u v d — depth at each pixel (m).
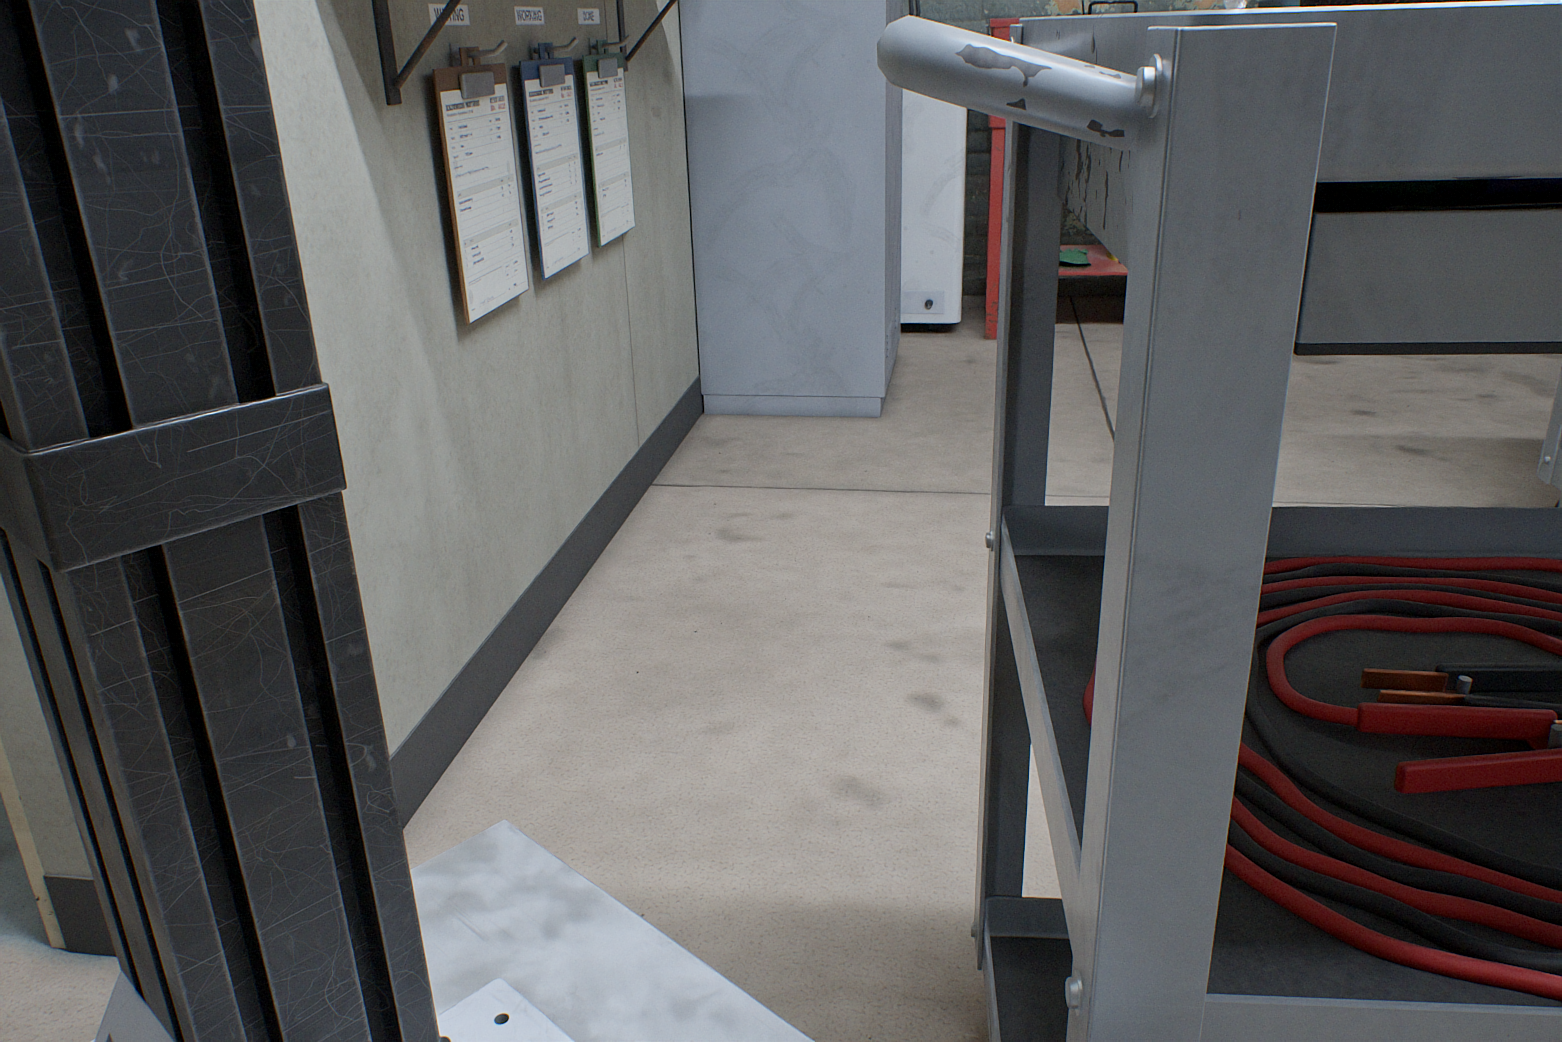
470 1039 0.515
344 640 0.292
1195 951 0.435
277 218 0.256
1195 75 0.324
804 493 2.450
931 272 3.564
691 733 1.627
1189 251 0.342
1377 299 0.387
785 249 2.787
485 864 0.640
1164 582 0.381
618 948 0.578
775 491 2.465
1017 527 0.913
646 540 2.247
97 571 0.247
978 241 4.089
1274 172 0.332
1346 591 0.831
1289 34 0.318
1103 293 4.091
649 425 2.506
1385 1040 0.448
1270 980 0.507
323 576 0.284
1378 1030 0.447
